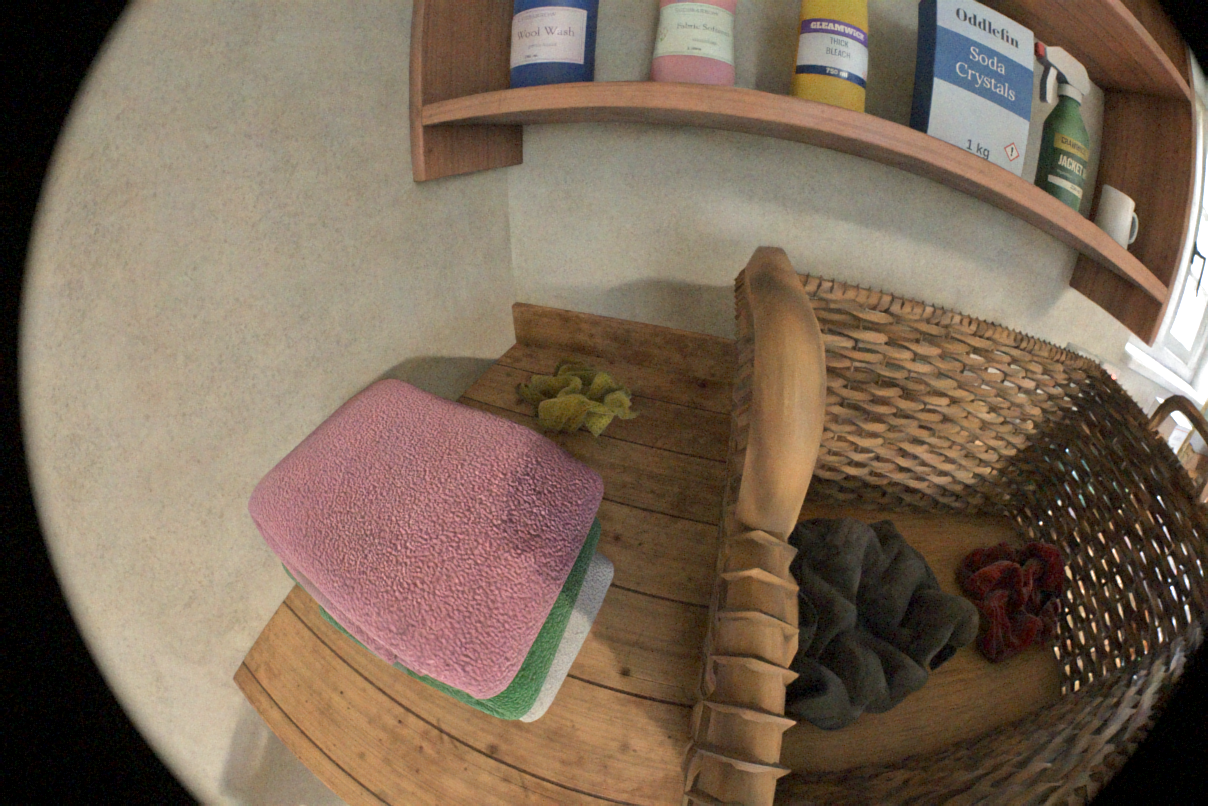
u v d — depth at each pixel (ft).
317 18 0.428
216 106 0.296
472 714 0.563
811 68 0.775
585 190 1.556
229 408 0.535
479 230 1.509
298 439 0.775
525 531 0.579
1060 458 0.822
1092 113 0.549
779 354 0.265
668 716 0.624
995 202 0.876
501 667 0.394
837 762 0.447
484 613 0.441
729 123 0.954
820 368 0.264
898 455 1.022
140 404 0.262
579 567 0.727
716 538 1.094
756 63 1.103
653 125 1.339
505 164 1.414
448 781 0.387
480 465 0.641
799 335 0.270
